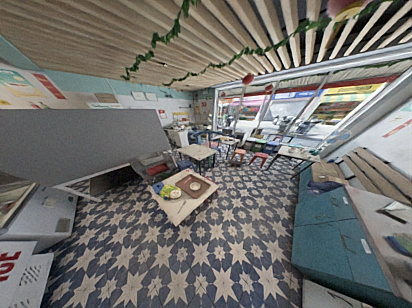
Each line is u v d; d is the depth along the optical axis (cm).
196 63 154.0
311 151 169.5
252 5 97.5
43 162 89.9
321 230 78.3
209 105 367.3
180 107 366.8
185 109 400.2
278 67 172.5
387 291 38.8
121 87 237.8
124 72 181.0
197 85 286.4
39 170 90.7
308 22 79.3
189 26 84.8
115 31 88.7
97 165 120.9
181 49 120.1
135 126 128.1
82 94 203.3
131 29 86.6
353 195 76.4
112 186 157.6
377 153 125.3
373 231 54.0
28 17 74.1
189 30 89.0
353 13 51.2
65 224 113.1
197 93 370.8
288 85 291.9
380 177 99.7
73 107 203.9
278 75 202.7
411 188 76.3
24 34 90.5
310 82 259.7
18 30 88.2
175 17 76.4
